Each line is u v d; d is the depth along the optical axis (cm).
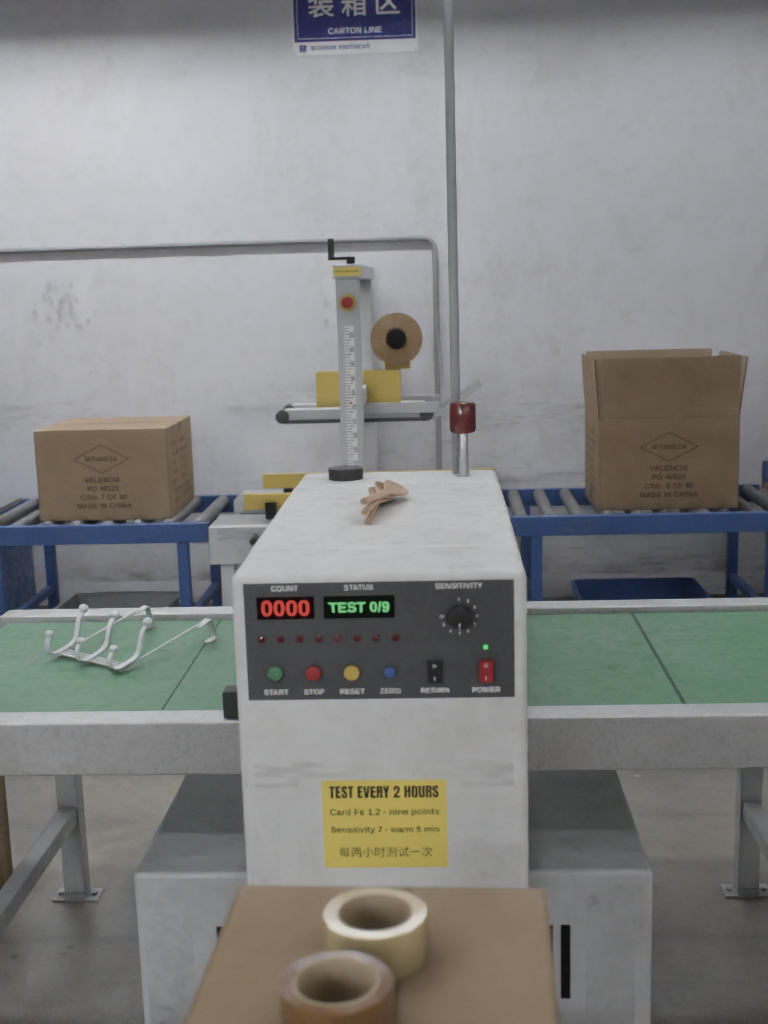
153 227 506.0
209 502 509.5
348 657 192.4
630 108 490.2
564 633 260.0
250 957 129.0
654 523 443.0
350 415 430.8
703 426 445.0
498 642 191.0
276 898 141.3
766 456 512.9
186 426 488.1
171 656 251.4
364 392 449.8
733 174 493.2
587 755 207.9
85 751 211.4
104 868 311.2
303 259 505.9
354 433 431.8
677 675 230.5
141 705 222.1
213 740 210.1
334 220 502.6
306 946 130.9
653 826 326.5
